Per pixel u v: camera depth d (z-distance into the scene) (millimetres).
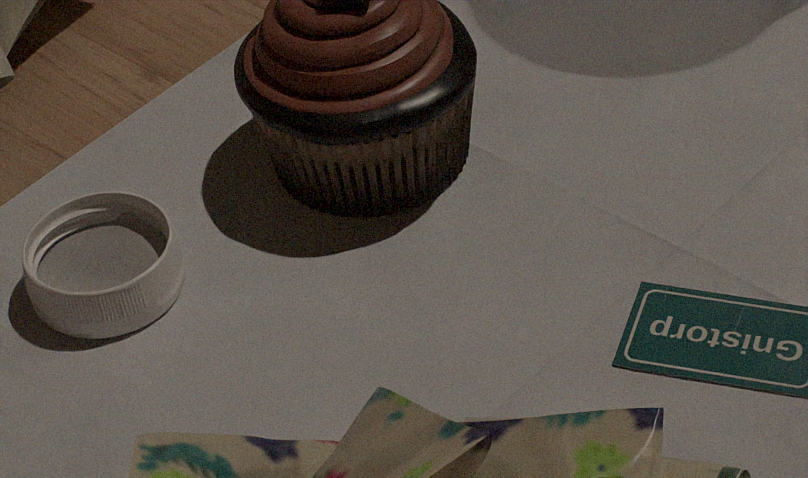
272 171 564
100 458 490
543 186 548
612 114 567
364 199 539
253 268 535
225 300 527
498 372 499
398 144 525
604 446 454
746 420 479
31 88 604
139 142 579
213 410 499
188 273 536
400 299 521
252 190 559
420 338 510
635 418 454
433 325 513
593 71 582
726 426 478
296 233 544
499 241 533
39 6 607
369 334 513
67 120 591
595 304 513
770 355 492
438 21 530
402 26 519
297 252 538
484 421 468
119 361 515
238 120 582
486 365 501
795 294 508
